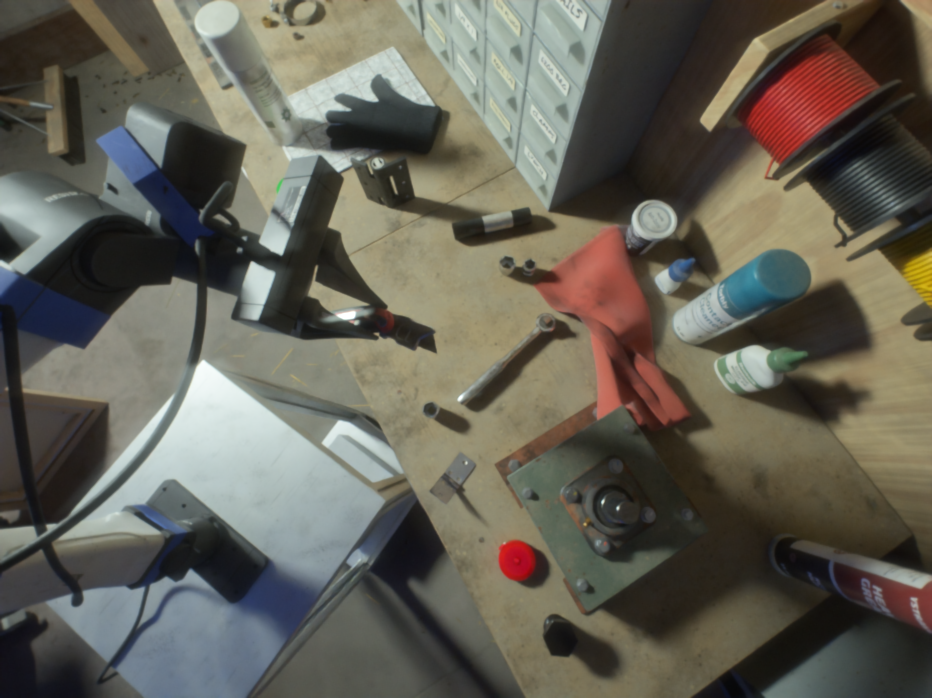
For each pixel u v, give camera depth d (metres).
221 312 1.622
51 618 1.377
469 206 0.704
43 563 0.330
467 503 0.592
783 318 0.583
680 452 0.604
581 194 0.706
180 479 0.610
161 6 0.819
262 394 0.802
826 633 0.594
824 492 0.588
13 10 1.698
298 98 0.757
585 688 0.537
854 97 0.289
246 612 0.567
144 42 1.794
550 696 0.535
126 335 1.606
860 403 0.544
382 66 0.771
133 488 0.608
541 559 0.574
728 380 0.608
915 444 0.506
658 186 0.667
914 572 0.402
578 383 0.630
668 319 0.652
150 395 1.549
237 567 0.571
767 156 0.484
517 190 0.710
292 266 0.266
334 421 1.516
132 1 1.683
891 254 0.305
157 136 0.270
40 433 1.396
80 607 0.572
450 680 1.318
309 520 0.594
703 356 0.637
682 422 0.614
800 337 0.574
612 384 0.589
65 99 1.796
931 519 0.539
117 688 1.327
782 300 0.450
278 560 0.582
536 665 0.544
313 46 0.790
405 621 1.359
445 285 0.671
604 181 0.712
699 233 0.641
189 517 0.579
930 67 0.330
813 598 0.557
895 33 0.338
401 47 0.786
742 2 0.424
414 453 0.610
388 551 1.410
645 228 0.602
